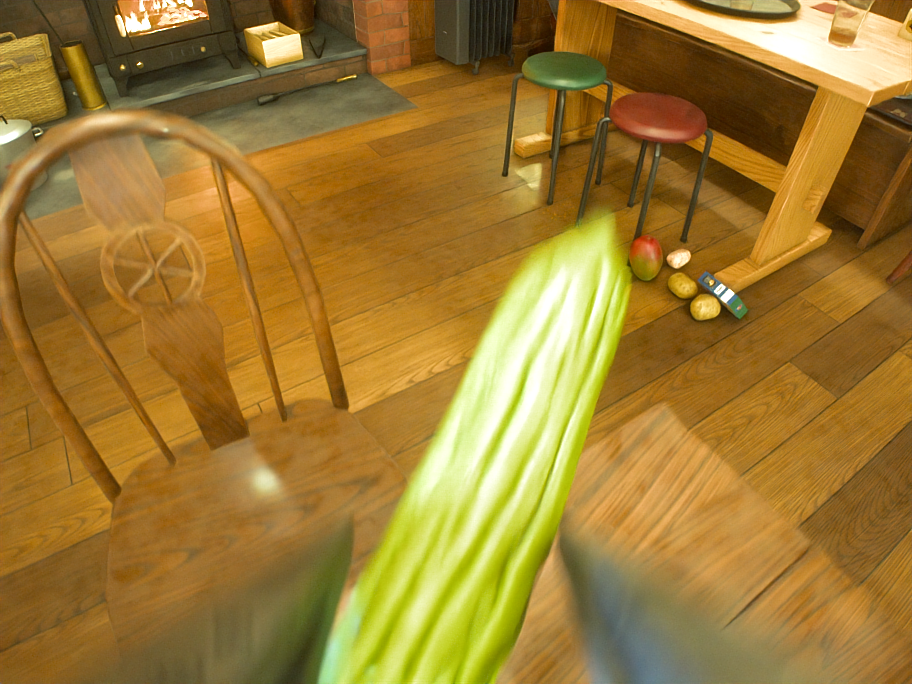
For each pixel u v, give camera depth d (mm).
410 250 1943
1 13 2541
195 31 2538
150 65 2530
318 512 773
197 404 790
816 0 1667
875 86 1151
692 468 493
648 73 2501
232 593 92
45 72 2282
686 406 1477
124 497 783
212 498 785
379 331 1669
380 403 1484
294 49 2819
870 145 1826
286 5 2983
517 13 3316
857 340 1648
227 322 1696
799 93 1940
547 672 380
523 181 2266
